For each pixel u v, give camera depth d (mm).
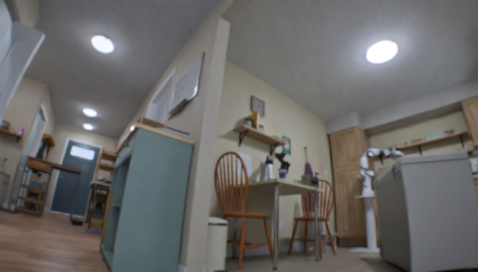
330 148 4137
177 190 1260
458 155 1220
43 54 2618
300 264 1814
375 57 2402
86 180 5306
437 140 2904
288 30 2275
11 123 2840
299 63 2767
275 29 2278
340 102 3567
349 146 3729
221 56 1686
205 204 1271
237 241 1846
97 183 3037
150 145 1220
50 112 4249
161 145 1265
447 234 1093
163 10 2089
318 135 3931
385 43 2216
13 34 1524
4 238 1021
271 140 2763
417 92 3032
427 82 2765
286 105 3459
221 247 1367
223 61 1687
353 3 1852
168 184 1233
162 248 1110
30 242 1159
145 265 1026
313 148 3689
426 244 1131
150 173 1179
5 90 1454
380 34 2147
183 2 2000
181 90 2004
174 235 1175
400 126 3581
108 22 2205
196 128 1472
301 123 3628
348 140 3776
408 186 1307
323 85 3169
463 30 1787
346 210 3444
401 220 1380
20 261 757
